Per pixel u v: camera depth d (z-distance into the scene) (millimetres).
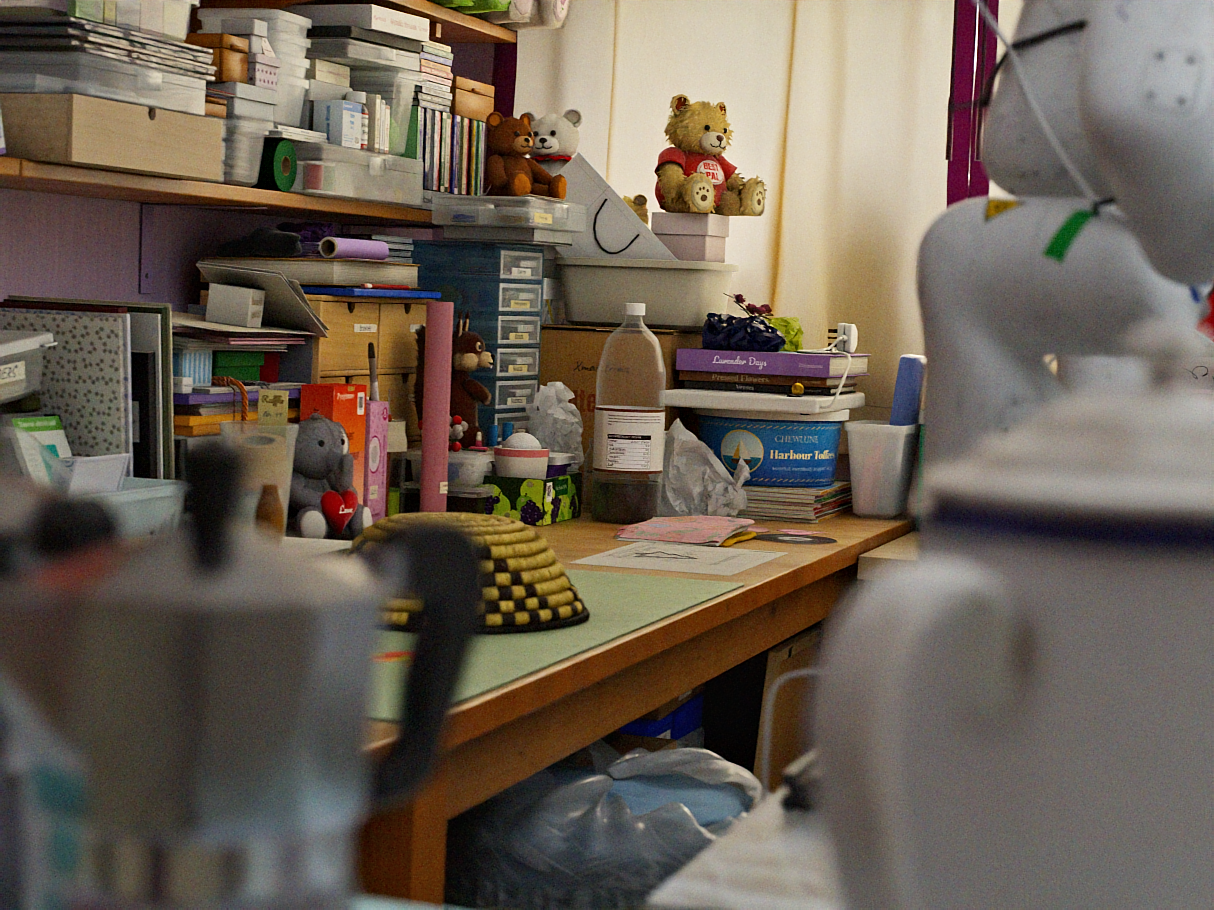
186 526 533
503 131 3521
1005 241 1335
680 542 3068
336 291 3091
